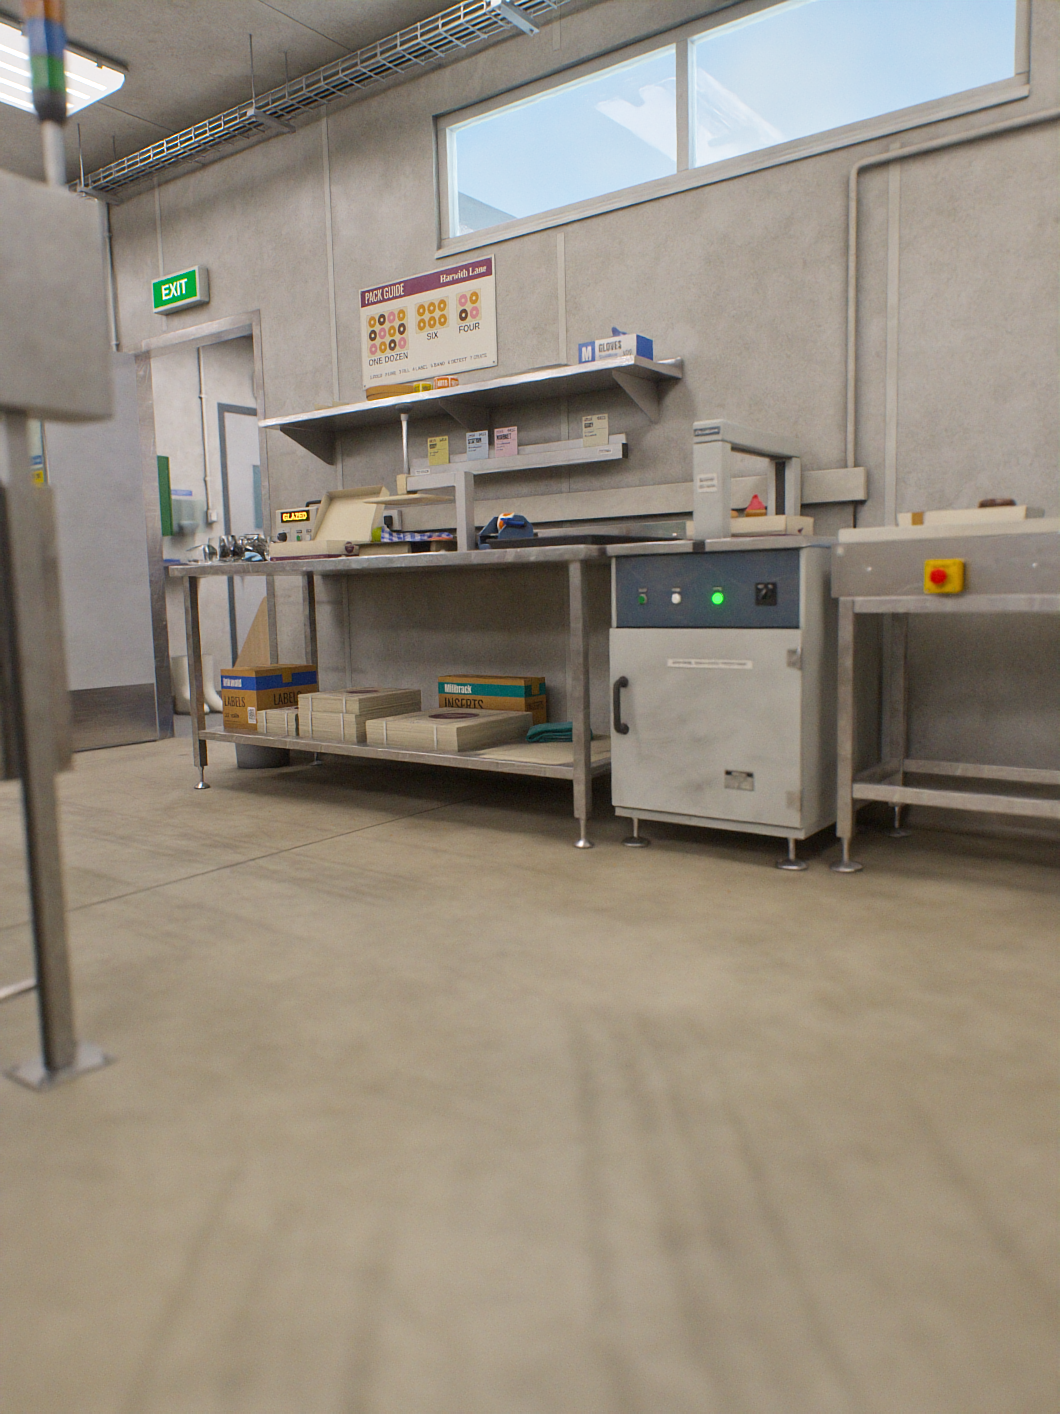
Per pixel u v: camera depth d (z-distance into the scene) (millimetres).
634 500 3715
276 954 2262
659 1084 1632
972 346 3040
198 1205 1339
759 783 2826
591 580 3905
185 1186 1383
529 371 3627
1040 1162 1389
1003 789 3116
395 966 2172
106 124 4880
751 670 2805
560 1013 1912
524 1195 1343
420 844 3207
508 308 4000
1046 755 3036
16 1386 1038
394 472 4438
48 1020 1718
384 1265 1211
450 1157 1437
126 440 5416
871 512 3263
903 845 3051
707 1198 1327
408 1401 1007
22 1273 1212
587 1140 1472
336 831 3409
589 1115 1542
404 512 4375
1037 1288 1144
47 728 1682
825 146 3219
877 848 3025
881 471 3232
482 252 4046
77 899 2712
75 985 2110
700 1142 1460
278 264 4726
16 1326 1124
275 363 4806
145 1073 1713
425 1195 1348
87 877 2923
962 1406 984
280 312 4751
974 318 3029
